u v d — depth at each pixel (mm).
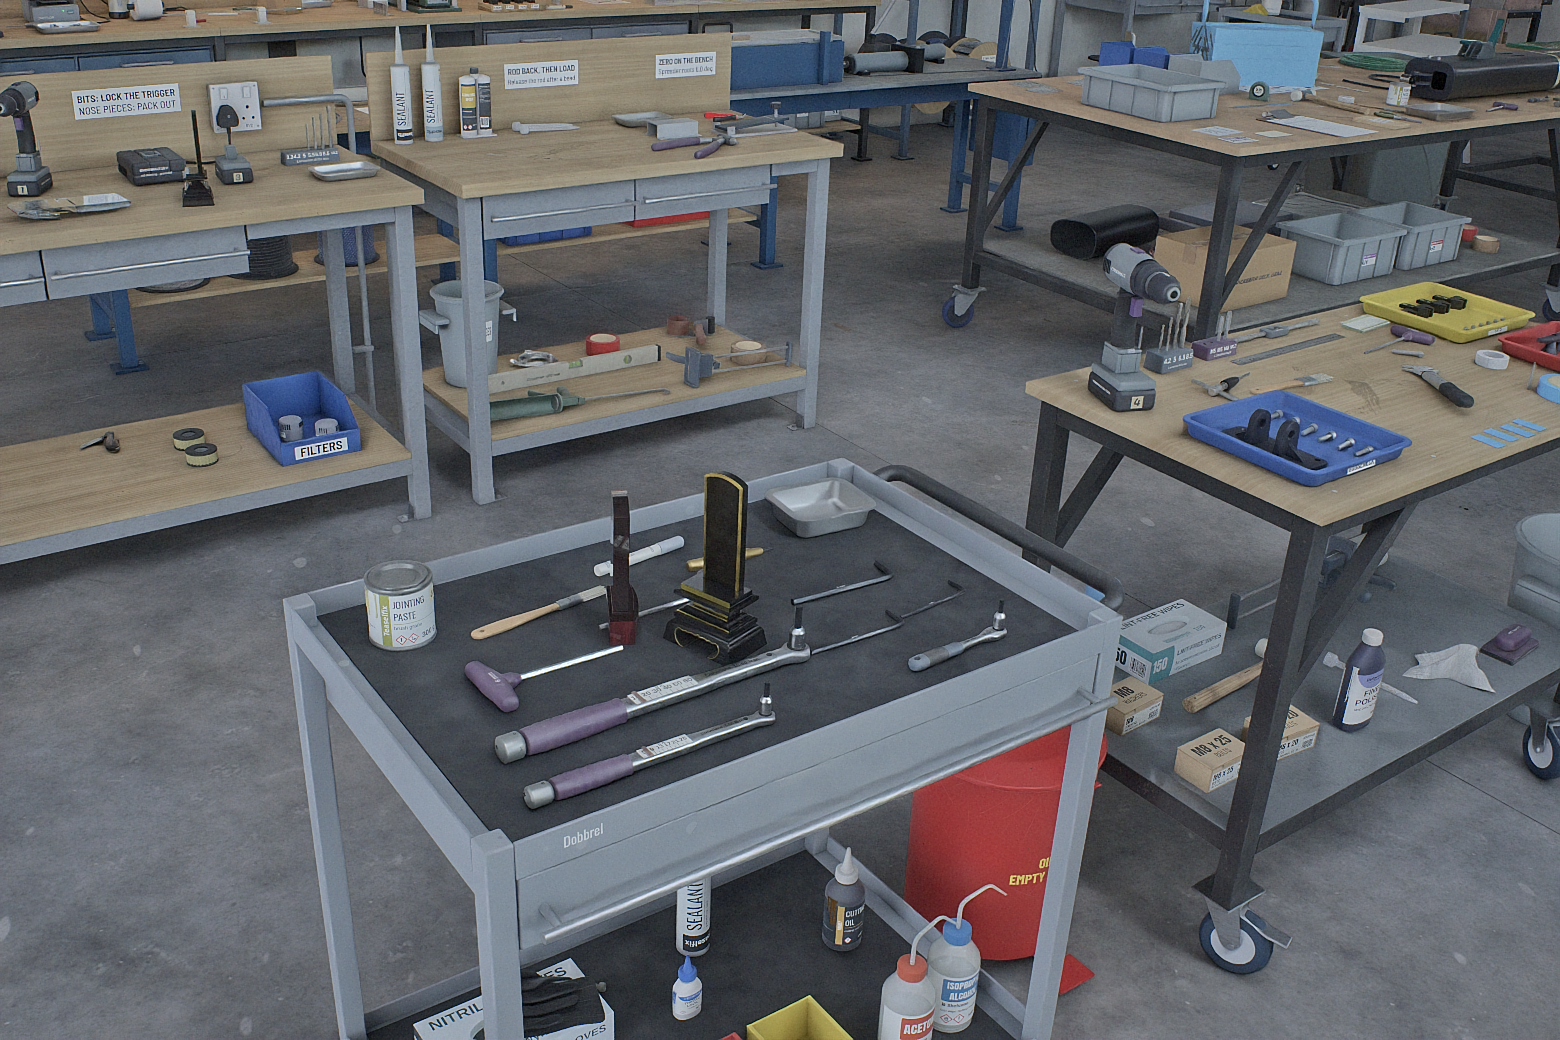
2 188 3398
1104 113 4779
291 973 2363
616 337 4568
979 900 2349
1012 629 1743
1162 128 4578
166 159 3476
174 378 4782
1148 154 8880
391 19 6427
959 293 5567
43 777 2804
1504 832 2834
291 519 3872
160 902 2500
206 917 2473
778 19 8524
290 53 6968
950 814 2314
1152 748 2532
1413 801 2919
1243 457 2175
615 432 4509
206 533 3778
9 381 4703
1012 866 2309
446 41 7103
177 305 5477
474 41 6729
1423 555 3954
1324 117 4934
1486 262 5625
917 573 1864
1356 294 5119
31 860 2581
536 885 1336
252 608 3436
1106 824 2818
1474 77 5384
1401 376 2561
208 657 3230
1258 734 2227
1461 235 5596
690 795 1408
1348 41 10476
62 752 2881
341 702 1682
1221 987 2422
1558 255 5854
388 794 2811
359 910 2509
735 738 1513
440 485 4105
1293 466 2089
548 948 2149
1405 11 8206
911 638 1714
